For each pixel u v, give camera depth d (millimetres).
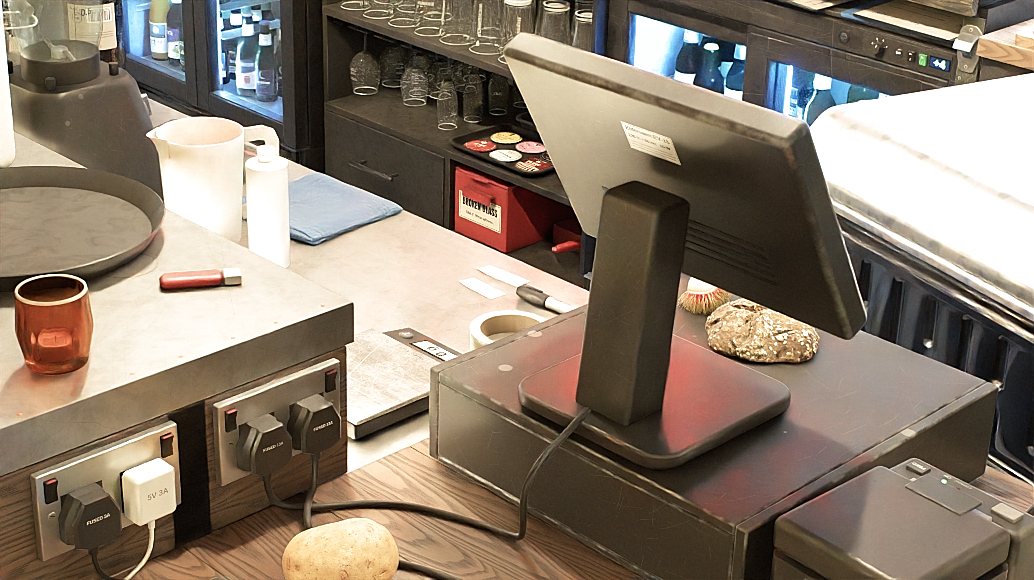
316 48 4661
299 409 1693
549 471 1686
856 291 1587
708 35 3632
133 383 1564
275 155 2325
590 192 1741
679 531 1578
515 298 2192
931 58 3212
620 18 3790
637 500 1607
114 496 1576
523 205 4337
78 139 2289
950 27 3228
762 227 1560
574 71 1592
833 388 1762
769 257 1592
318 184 2490
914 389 1765
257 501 1719
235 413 1643
